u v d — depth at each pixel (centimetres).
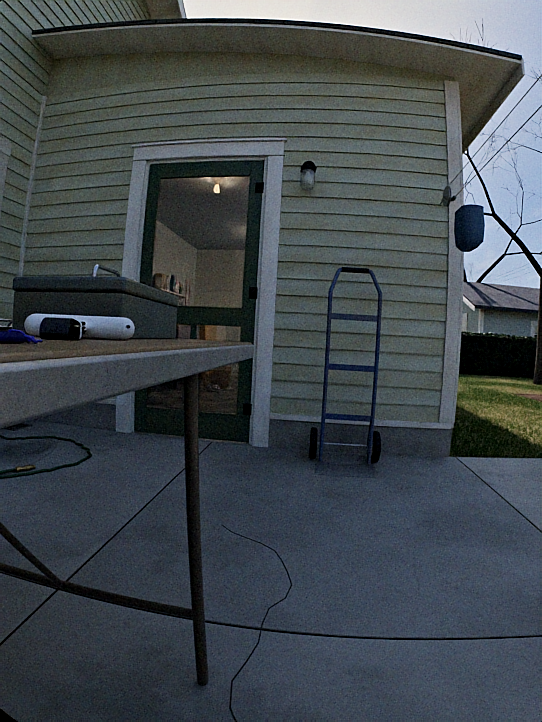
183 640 82.8
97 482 177.0
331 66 252.6
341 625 91.8
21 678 63.5
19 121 252.5
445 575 114.4
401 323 254.4
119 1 352.1
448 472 221.0
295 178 257.0
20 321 48.8
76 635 78.8
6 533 55.7
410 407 255.8
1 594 87.6
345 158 253.7
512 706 62.6
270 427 263.8
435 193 248.8
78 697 62.0
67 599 91.3
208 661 76.8
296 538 140.2
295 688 70.5
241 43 248.0
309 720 62.5
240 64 258.9
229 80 259.0
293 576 114.8
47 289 48.5
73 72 272.2
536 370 832.3
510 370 1052.0
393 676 73.6
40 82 266.0
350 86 251.3
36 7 241.4
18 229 271.3
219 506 164.7
